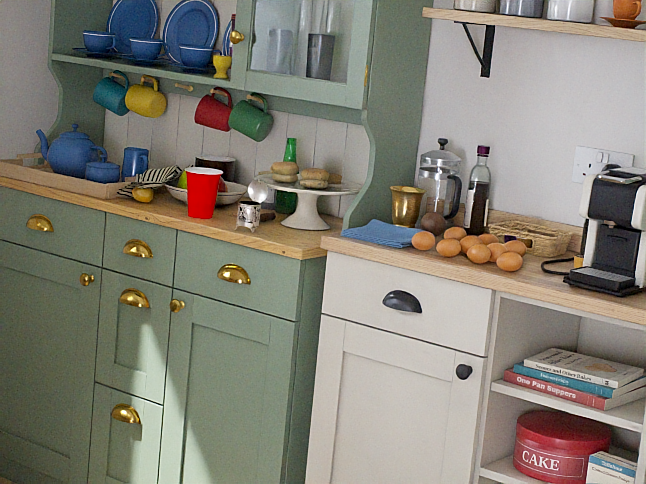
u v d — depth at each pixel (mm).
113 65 3862
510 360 3073
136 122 4136
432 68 3538
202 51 3742
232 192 3787
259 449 3403
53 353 3821
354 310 3196
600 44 3257
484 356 3022
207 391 3489
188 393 3529
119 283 3633
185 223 3458
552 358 3037
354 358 3218
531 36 3363
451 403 3059
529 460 3017
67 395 3801
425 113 3563
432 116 3551
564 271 3063
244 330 3388
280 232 3425
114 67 3861
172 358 3541
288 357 3312
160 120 4077
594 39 3265
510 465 3084
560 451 2978
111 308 3658
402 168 3527
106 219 3640
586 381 2936
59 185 3743
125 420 3627
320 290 3346
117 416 3640
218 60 3661
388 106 3429
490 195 3469
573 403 2918
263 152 3855
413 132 3536
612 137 3259
